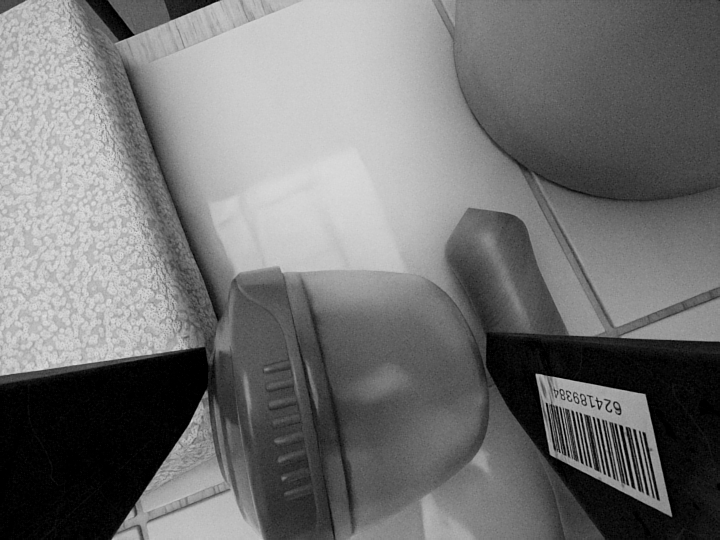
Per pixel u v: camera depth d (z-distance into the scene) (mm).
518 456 140
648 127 98
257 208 167
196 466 149
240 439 76
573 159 130
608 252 151
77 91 139
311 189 167
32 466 52
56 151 137
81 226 129
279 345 80
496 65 121
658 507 51
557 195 157
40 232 130
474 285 131
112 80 161
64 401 57
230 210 168
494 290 125
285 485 73
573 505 113
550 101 111
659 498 50
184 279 142
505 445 141
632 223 152
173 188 172
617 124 102
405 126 168
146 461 74
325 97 174
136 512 149
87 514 60
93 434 62
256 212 167
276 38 182
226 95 179
